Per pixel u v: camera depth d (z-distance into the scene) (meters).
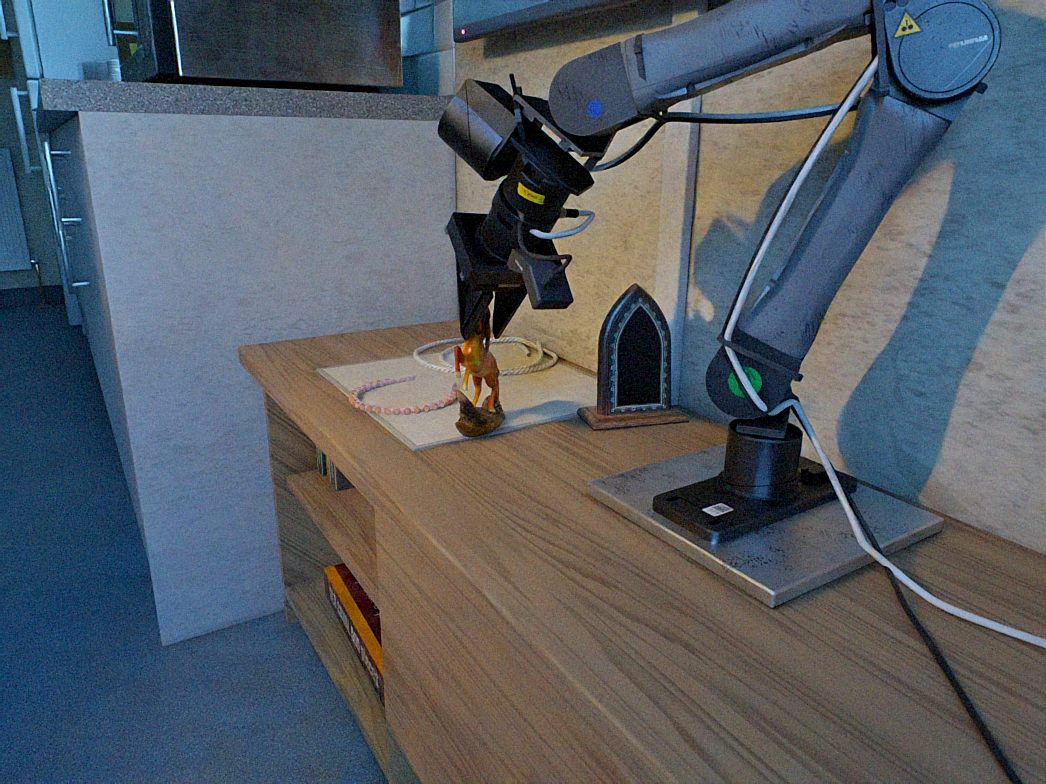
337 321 1.301
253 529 1.319
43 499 1.819
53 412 2.409
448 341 1.216
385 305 1.340
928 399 0.661
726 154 0.813
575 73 0.598
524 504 0.672
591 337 1.073
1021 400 0.596
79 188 1.366
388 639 0.789
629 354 0.854
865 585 0.551
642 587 0.546
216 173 1.139
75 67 3.148
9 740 1.084
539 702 0.517
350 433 0.835
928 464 0.670
